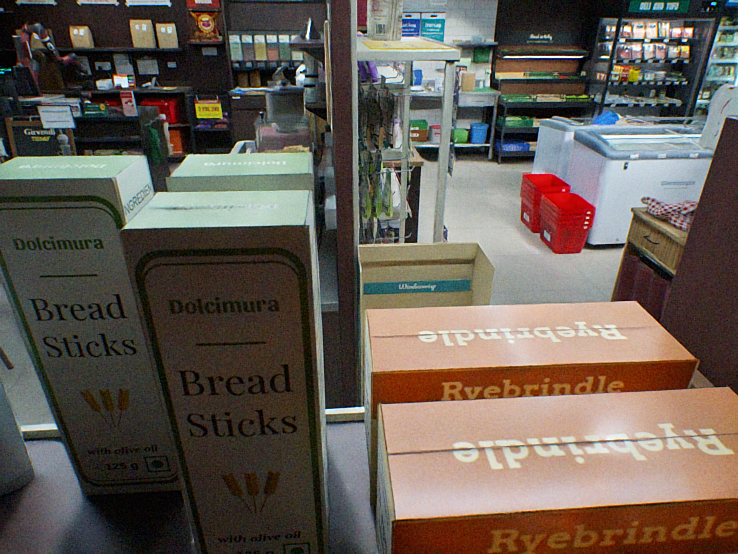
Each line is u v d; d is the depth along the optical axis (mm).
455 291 1790
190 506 262
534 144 6819
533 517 209
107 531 326
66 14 6014
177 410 232
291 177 257
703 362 351
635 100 6501
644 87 6838
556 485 220
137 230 191
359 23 3114
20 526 328
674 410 263
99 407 312
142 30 5976
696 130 4232
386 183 1838
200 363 220
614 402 268
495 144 6775
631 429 250
